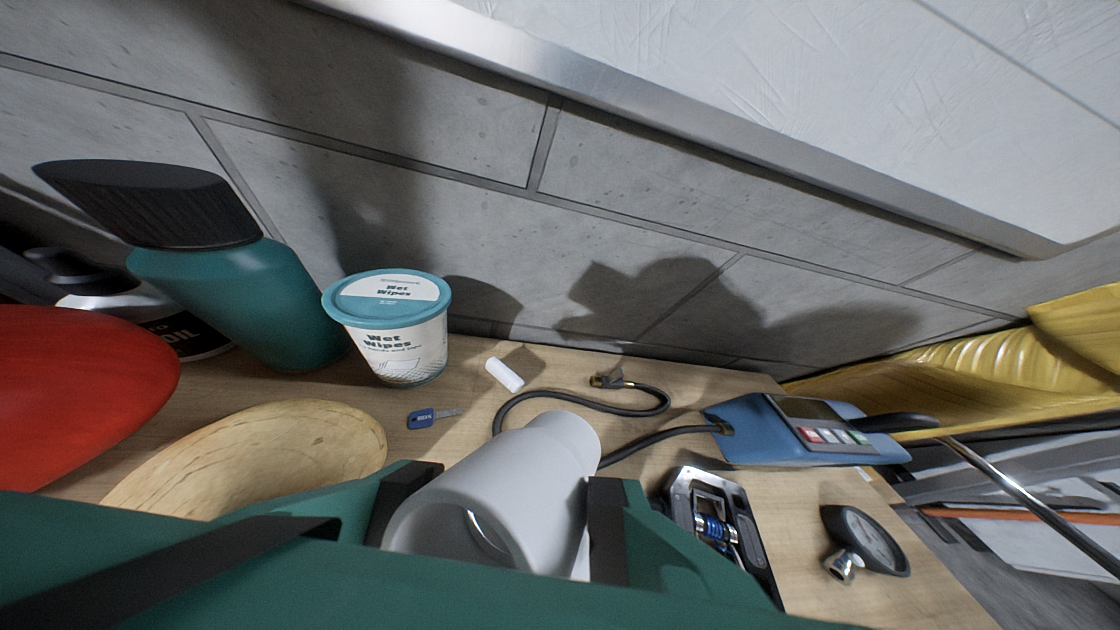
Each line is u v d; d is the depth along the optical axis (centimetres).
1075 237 20.7
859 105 13.6
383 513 5.9
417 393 25.9
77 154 16.9
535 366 33.0
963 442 114.5
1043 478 85.5
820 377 48.6
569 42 11.7
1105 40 11.6
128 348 13.6
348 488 5.8
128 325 14.7
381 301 17.0
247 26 12.2
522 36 11.6
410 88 14.0
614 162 17.2
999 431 93.4
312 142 16.2
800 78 12.7
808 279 26.6
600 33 11.5
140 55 13.0
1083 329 28.4
